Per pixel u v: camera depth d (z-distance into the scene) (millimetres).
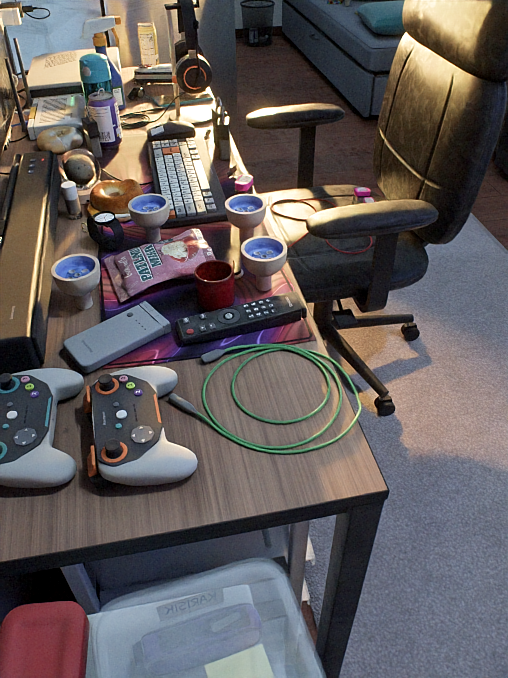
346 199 1628
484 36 1117
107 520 628
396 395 1706
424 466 1517
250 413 734
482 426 1613
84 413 742
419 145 1371
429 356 1826
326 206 1596
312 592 1272
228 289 864
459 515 1408
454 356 1824
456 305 2014
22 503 644
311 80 3793
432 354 1833
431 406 1671
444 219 1339
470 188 1266
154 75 1642
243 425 725
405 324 1860
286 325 860
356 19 3328
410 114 1399
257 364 805
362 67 3145
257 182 2723
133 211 973
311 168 1738
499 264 2195
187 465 648
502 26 1078
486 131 1188
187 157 1236
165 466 638
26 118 1496
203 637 577
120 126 1316
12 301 812
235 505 640
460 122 1227
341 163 2863
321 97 3554
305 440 701
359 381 1750
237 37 4567
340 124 3232
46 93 1508
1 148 1193
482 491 1457
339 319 1409
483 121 1182
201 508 638
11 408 695
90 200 1095
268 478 666
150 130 1349
